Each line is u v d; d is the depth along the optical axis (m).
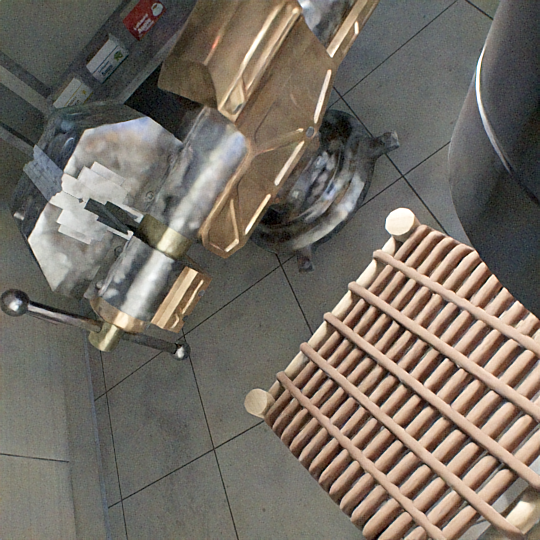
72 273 0.823
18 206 0.816
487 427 0.397
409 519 0.410
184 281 0.971
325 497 0.869
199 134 0.862
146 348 1.326
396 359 0.470
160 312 0.984
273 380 1.024
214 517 1.008
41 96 1.970
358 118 1.102
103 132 0.721
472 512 0.383
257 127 0.856
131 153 0.764
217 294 1.215
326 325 0.539
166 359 1.260
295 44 0.804
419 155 0.968
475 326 0.426
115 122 0.730
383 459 0.442
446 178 0.914
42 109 2.015
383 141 0.966
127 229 0.832
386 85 1.080
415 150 0.978
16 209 0.819
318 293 1.021
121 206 0.797
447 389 0.427
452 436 0.412
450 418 0.415
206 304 1.229
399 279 0.488
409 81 1.042
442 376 0.434
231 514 0.984
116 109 0.792
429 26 1.053
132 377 1.325
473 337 0.425
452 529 0.387
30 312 0.897
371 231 0.985
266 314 1.093
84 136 0.709
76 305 1.590
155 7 1.454
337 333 0.517
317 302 1.015
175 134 0.892
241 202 0.936
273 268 1.123
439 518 0.396
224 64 0.751
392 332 0.477
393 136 0.968
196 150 0.866
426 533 0.398
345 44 0.865
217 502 1.016
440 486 0.404
